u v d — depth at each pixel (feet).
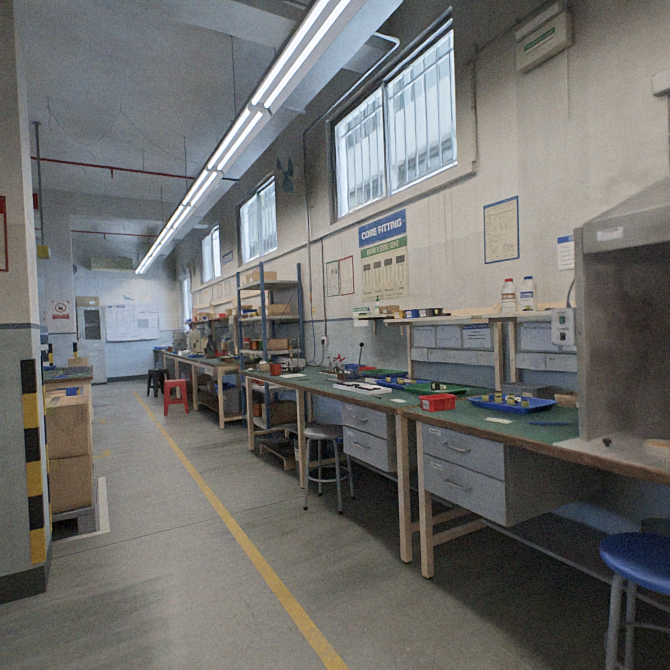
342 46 9.144
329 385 9.194
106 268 33.624
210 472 11.422
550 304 6.689
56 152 17.526
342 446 11.142
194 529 8.168
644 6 5.573
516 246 7.391
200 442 14.549
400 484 6.695
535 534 6.213
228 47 11.450
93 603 6.035
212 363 16.749
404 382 9.098
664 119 5.439
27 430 6.229
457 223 8.556
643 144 5.655
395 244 10.288
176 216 18.181
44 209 21.775
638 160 5.714
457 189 8.515
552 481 5.271
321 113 13.192
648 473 3.511
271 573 6.594
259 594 6.087
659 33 5.443
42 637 5.392
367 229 11.276
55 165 18.848
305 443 9.993
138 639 5.288
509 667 4.635
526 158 7.158
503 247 7.624
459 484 5.476
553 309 4.572
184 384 19.773
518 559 6.706
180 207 16.997
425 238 9.387
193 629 5.426
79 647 5.192
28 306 6.253
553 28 6.443
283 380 10.398
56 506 8.049
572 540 6.006
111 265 33.822
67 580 6.630
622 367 4.659
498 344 7.588
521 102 7.191
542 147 6.900
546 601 5.688
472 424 5.237
